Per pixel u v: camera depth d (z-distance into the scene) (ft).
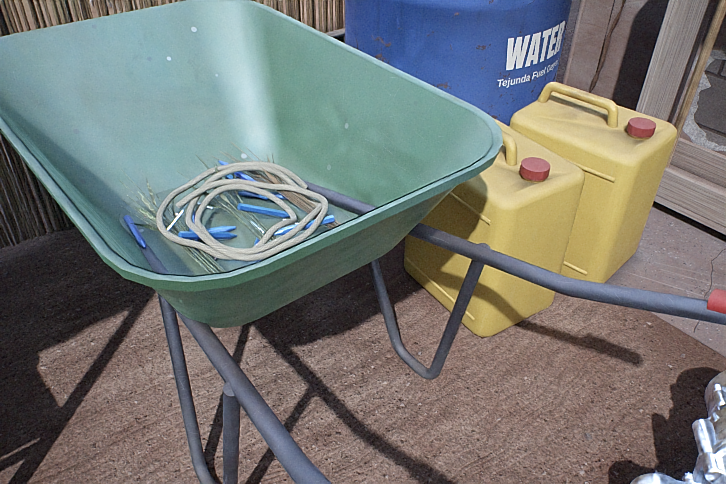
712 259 5.410
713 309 2.503
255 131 4.500
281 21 4.387
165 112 4.295
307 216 3.596
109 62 4.220
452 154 3.399
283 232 3.559
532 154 4.368
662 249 5.504
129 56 4.290
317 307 4.876
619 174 4.417
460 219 4.297
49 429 3.989
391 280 5.131
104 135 4.079
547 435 4.005
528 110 4.893
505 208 3.931
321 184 4.121
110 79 4.192
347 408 4.145
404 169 3.659
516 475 3.791
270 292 2.796
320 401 4.184
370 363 4.447
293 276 2.786
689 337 4.692
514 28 4.787
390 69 3.730
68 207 2.581
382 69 3.750
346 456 3.870
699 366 4.476
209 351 2.788
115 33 4.291
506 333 4.687
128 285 5.045
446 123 3.439
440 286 4.790
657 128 4.686
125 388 4.242
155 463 3.816
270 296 2.855
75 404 4.138
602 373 4.411
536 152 4.390
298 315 4.807
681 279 5.198
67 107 4.025
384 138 3.759
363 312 4.841
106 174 4.013
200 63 4.502
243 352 4.512
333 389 4.263
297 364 4.429
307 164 4.240
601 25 6.566
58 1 4.617
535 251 4.321
